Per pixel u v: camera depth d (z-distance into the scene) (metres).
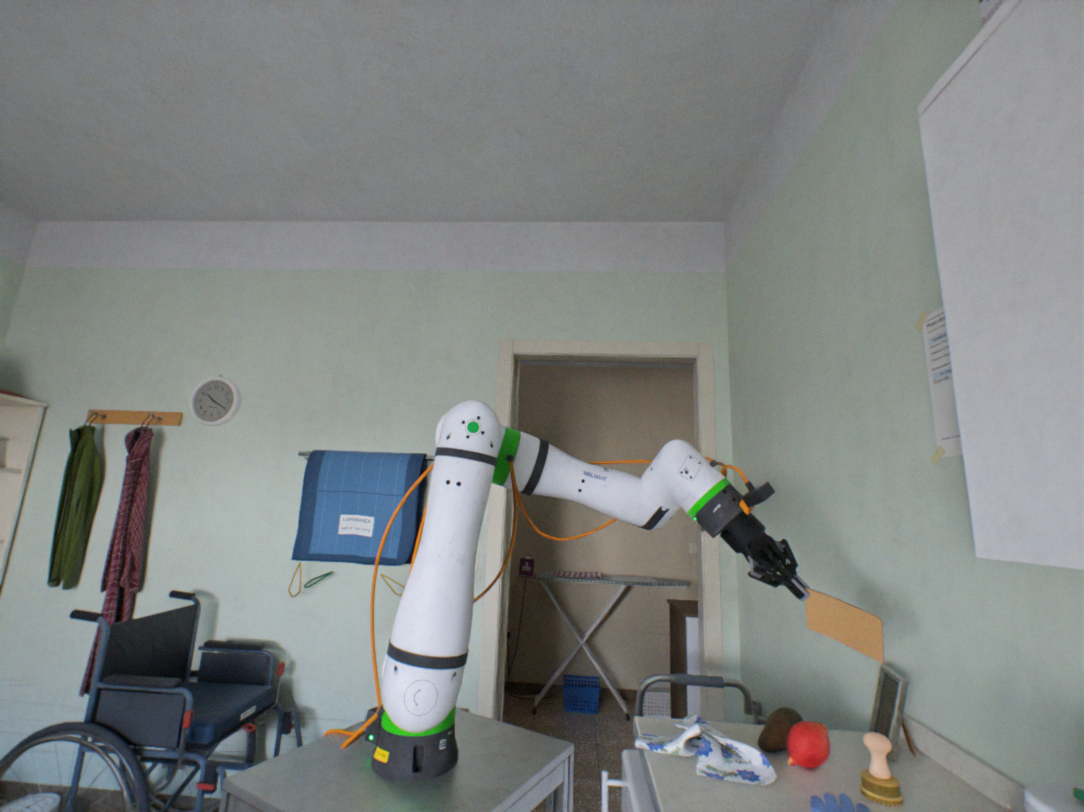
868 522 1.256
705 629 2.205
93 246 2.817
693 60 1.691
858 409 1.314
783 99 1.833
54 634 2.384
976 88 0.631
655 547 3.964
